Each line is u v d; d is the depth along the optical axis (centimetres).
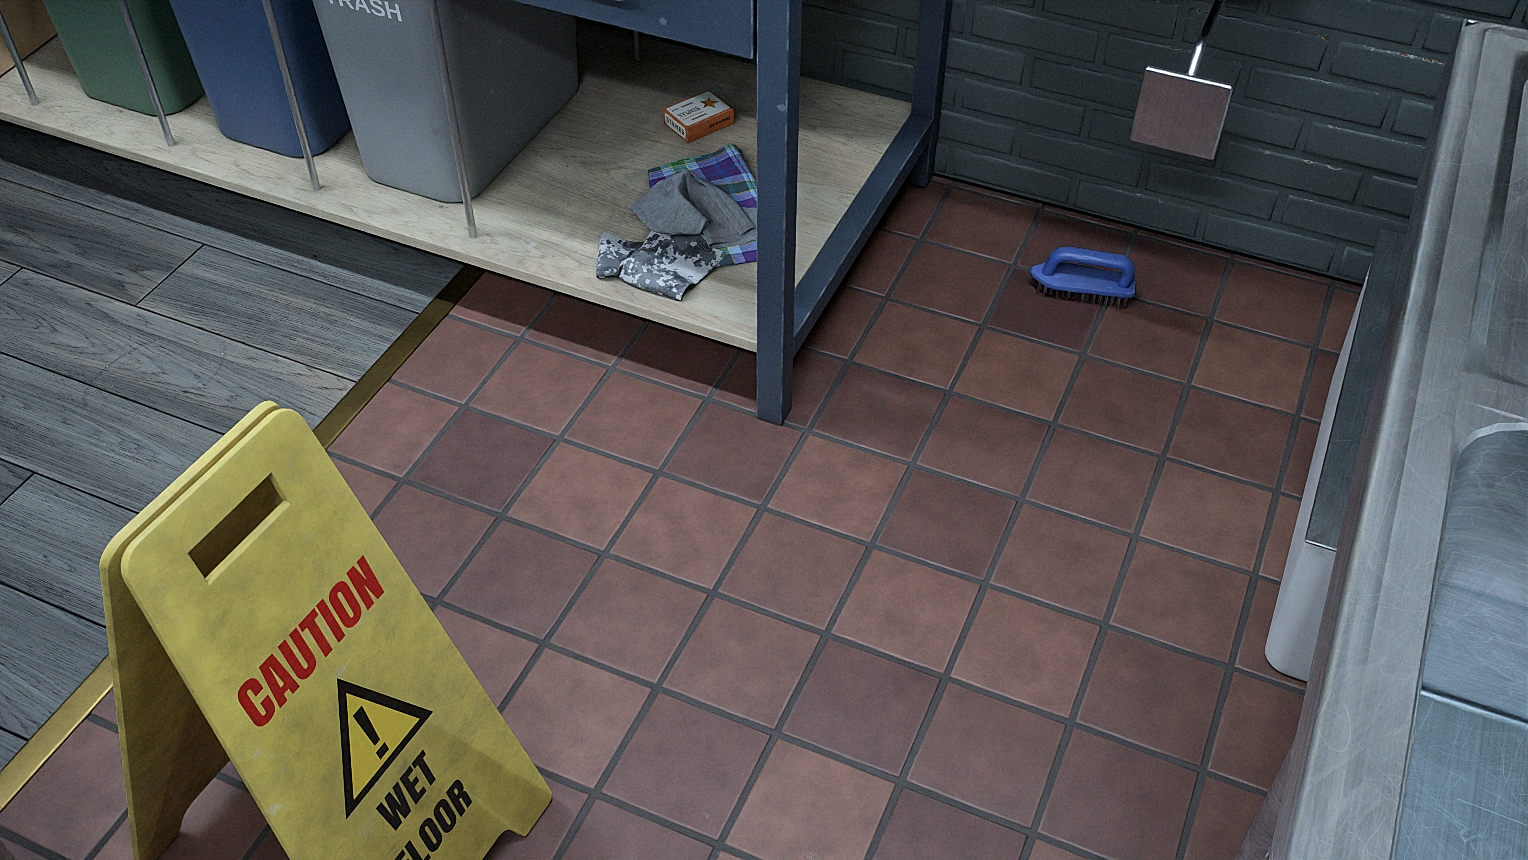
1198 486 200.1
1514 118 104.7
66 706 174.9
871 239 237.4
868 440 206.0
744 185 221.1
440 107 207.3
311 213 221.7
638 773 168.9
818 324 223.0
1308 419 209.2
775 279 188.4
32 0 250.6
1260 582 188.5
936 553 191.8
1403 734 68.7
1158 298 227.4
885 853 162.0
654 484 200.2
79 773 168.8
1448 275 92.0
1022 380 214.5
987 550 192.2
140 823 150.8
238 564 122.7
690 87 243.2
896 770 169.2
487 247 213.8
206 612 120.6
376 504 197.6
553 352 218.6
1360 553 76.1
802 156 229.6
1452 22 196.5
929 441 205.9
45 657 180.1
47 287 228.8
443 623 183.8
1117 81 223.3
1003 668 179.1
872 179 225.5
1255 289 228.9
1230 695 176.5
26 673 178.4
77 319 223.6
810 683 177.6
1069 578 188.9
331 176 225.8
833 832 163.7
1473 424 82.9
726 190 220.2
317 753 133.7
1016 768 169.5
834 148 231.1
